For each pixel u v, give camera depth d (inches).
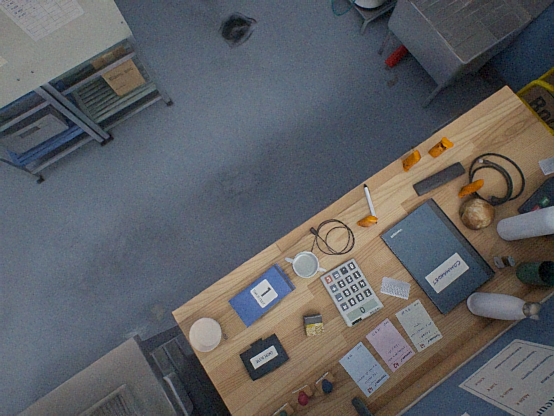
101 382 37.13
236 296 41.27
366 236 43.56
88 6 49.39
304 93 82.40
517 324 38.82
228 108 81.61
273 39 85.51
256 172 78.28
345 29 86.07
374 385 39.86
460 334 41.08
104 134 77.00
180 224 75.80
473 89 82.55
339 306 41.08
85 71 76.73
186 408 56.35
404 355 40.54
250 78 83.26
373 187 44.90
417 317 41.43
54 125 70.54
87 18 50.82
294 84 82.90
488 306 37.32
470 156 45.77
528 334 35.86
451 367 38.12
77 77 76.77
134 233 75.40
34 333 71.08
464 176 45.19
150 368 37.43
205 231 75.46
